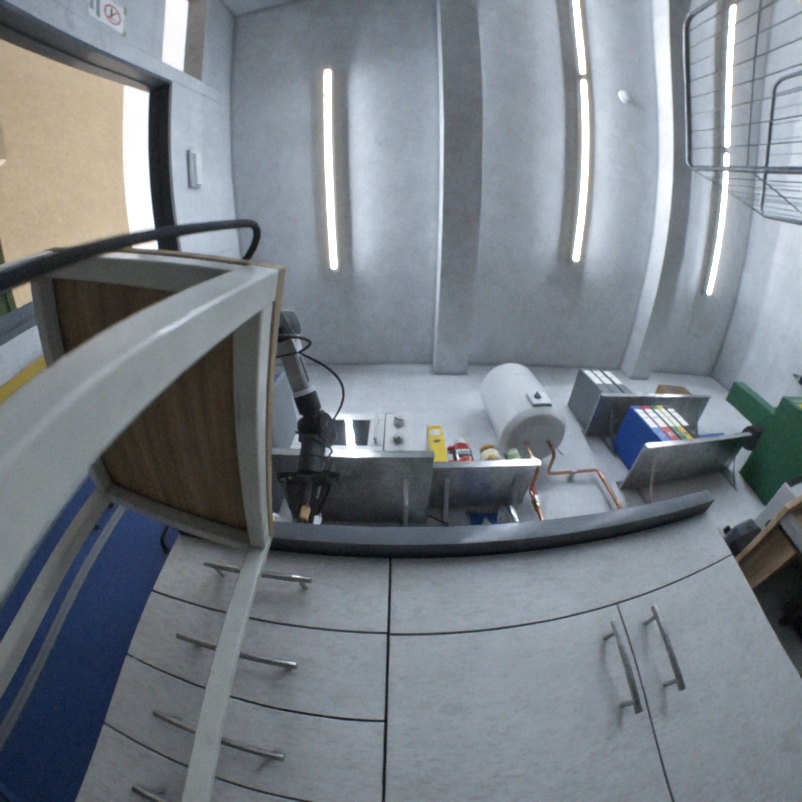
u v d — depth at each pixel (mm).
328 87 1254
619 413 1532
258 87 1252
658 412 1307
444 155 1454
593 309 2112
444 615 409
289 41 1045
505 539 484
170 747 170
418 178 1679
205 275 182
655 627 314
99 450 69
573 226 1758
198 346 124
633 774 121
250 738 221
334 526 517
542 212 1747
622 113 1193
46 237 3005
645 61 842
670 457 1145
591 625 355
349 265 2017
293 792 159
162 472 336
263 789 155
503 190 1689
